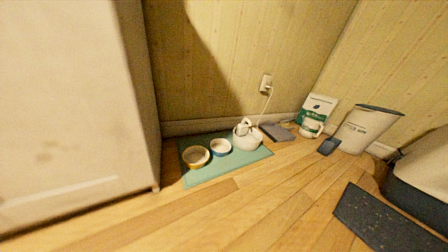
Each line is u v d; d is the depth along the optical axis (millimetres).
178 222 311
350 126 782
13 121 153
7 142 159
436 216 393
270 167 561
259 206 384
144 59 319
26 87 144
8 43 125
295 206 403
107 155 231
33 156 179
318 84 1122
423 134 674
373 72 818
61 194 219
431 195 394
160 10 391
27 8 121
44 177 199
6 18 118
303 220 366
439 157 383
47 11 123
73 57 146
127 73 179
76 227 272
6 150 162
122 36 170
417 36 666
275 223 346
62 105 167
